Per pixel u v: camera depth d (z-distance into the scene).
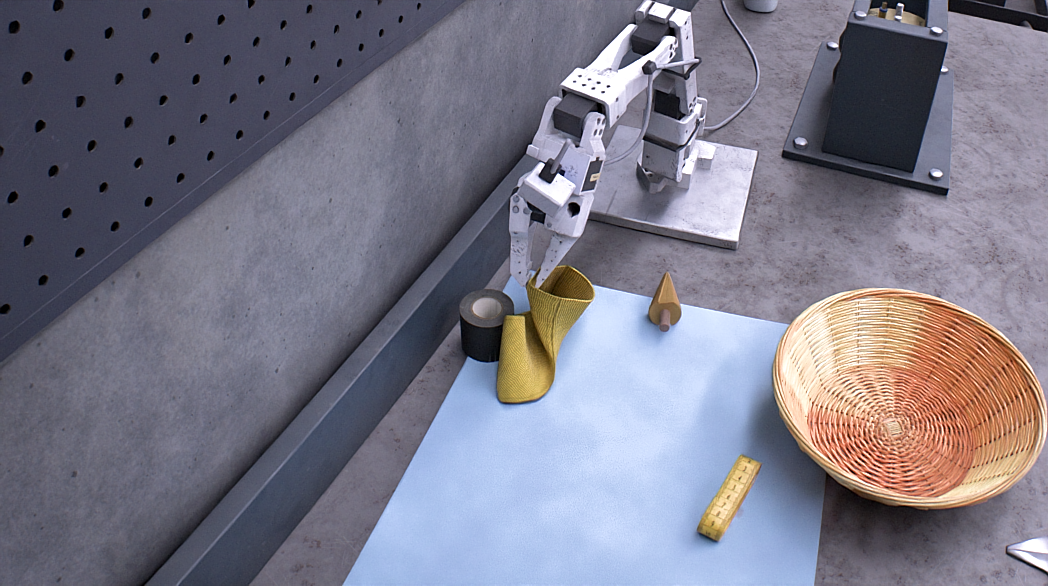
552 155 0.747
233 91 0.471
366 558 0.562
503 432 0.685
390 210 0.709
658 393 0.731
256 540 0.533
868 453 0.659
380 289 0.716
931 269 0.889
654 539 0.593
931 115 1.165
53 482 0.389
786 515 0.611
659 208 0.964
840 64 1.024
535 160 0.928
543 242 0.924
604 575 0.562
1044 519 0.588
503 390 0.714
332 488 0.621
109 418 0.430
